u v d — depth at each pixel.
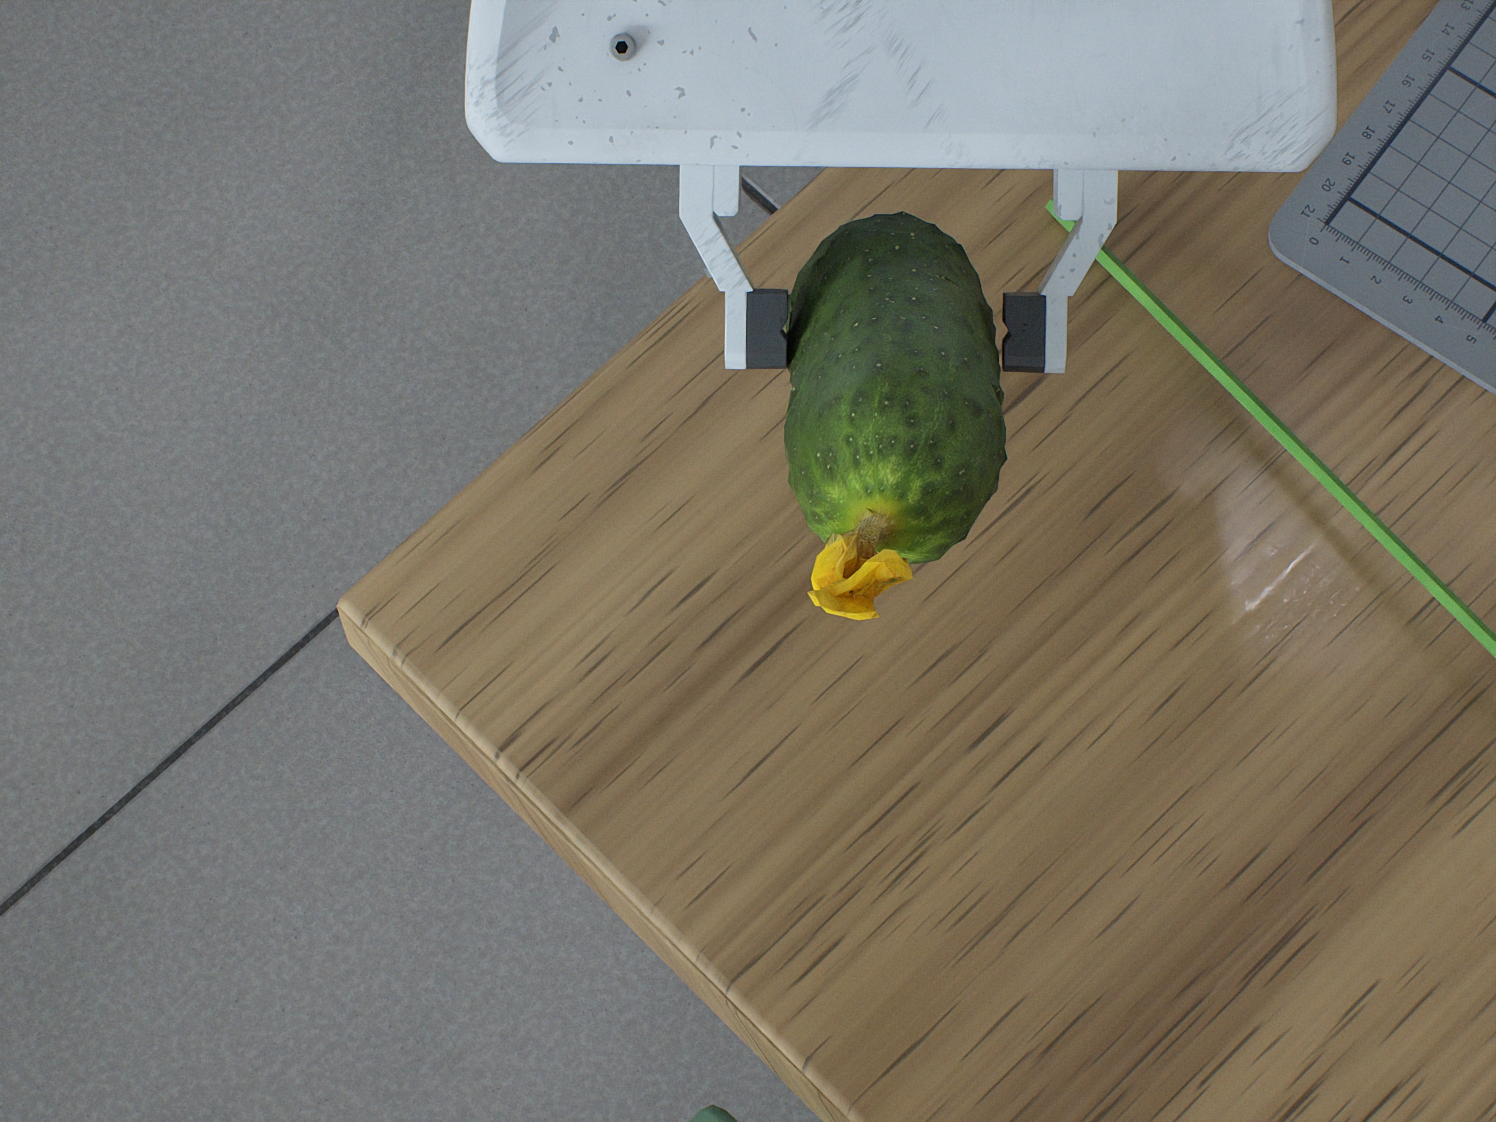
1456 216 1.030
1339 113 1.049
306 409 1.860
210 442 1.855
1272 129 0.867
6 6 1.965
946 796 0.971
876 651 0.988
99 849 1.770
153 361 1.875
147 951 1.748
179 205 1.911
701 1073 1.713
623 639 0.993
